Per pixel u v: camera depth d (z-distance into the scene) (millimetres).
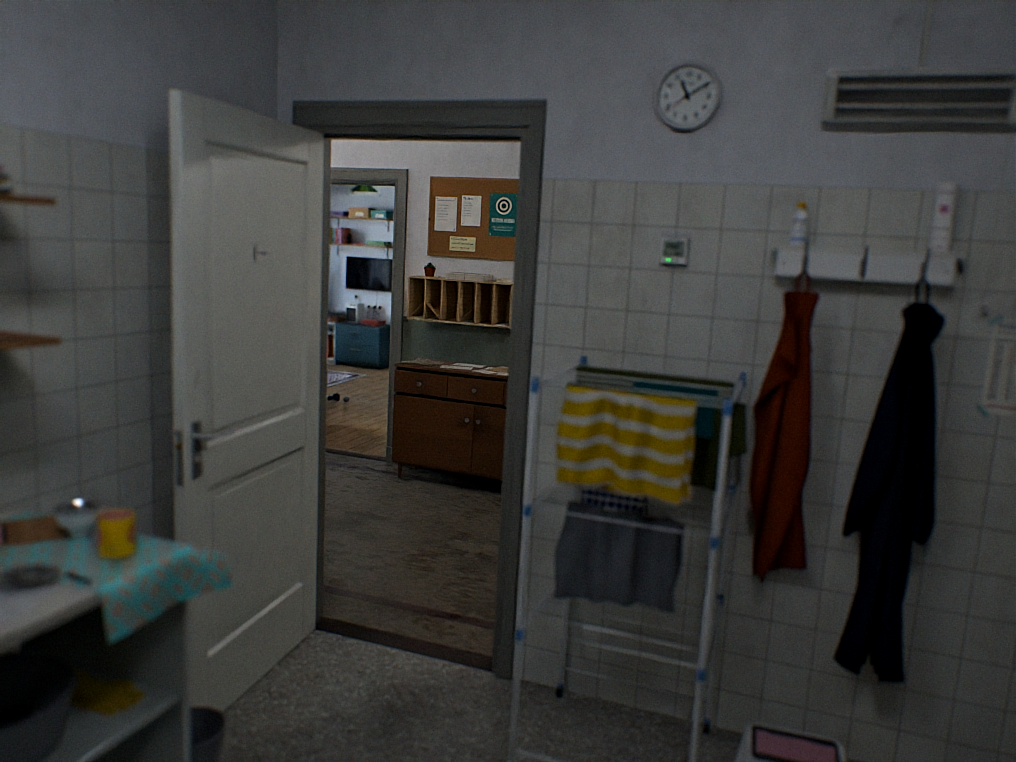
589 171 2828
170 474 2866
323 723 2832
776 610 2815
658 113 2684
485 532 4794
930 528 2522
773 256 2661
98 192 2448
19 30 2154
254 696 2972
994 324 2470
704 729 2885
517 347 2992
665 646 2970
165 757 2165
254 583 2979
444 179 5695
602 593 2485
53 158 2291
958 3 2391
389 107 3031
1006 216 2423
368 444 6672
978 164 2429
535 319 2969
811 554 2749
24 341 2013
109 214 2495
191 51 2745
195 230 2447
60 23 2266
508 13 2849
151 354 2721
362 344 10461
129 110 2525
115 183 2504
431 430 5585
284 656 3264
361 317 10718
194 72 2768
